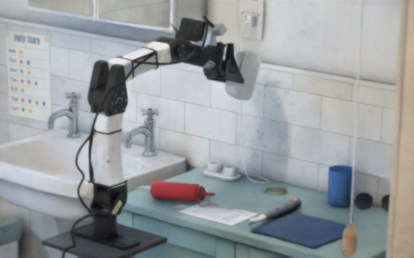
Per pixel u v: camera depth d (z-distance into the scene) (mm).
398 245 1502
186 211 3373
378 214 3384
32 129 4288
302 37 3546
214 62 3404
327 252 3087
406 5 1441
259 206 3430
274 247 3143
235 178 3651
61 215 3674
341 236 3190
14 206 4422
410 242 1491
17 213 4419
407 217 1487
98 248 3210
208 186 3600
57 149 4029
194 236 3321
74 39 4081
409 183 1476
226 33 3713
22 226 4416
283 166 3647
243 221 3304
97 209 3270
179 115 3860
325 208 3425
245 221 3304
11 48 4275
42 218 4342
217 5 3714
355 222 3315
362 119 3446
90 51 4046
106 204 3238
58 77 4161
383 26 3374
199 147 3834
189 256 3355
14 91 4307
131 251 3193
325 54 3508
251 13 3630
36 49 4199
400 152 1476
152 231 3414
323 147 3545
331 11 3469
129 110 3988
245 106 3692
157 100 3905
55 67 4161
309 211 3397
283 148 3634
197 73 3783
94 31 4048
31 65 4229
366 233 3231
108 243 3224
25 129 4310
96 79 3180
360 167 3480
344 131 3491
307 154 3585
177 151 3893
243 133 3716
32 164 4025
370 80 3422
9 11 4281
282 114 3613
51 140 4031
